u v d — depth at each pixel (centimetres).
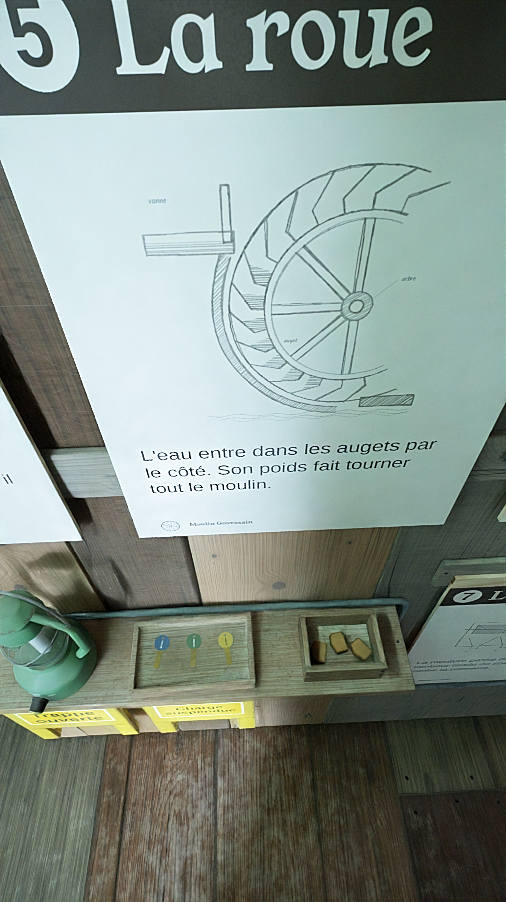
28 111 26.1
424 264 33.5
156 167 28.3
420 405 43.7
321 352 38.8
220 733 149.6
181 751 146.4
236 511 55.0
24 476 48.9
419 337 38.1
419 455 48.9
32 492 50.9
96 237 31.2
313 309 35.8
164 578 72.0
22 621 58.6
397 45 24.6
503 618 84.2
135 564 68.4
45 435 47.8
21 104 25.8
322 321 36.6
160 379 40.2
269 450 47.4
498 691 129.8
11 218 32.1
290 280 34.0
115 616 78.6
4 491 50.5
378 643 71.0
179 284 33.9
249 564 70.1
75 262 32.4
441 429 46.2
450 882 125.9
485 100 26.6
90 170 28.3
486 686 125.5
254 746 147.0
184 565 69.2
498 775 141.3
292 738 148.3
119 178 28.7
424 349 39.0
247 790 139.7
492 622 85.4
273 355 38.8
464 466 50.6
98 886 126.4
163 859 129.8
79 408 45.2
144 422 43.9
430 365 40.3
